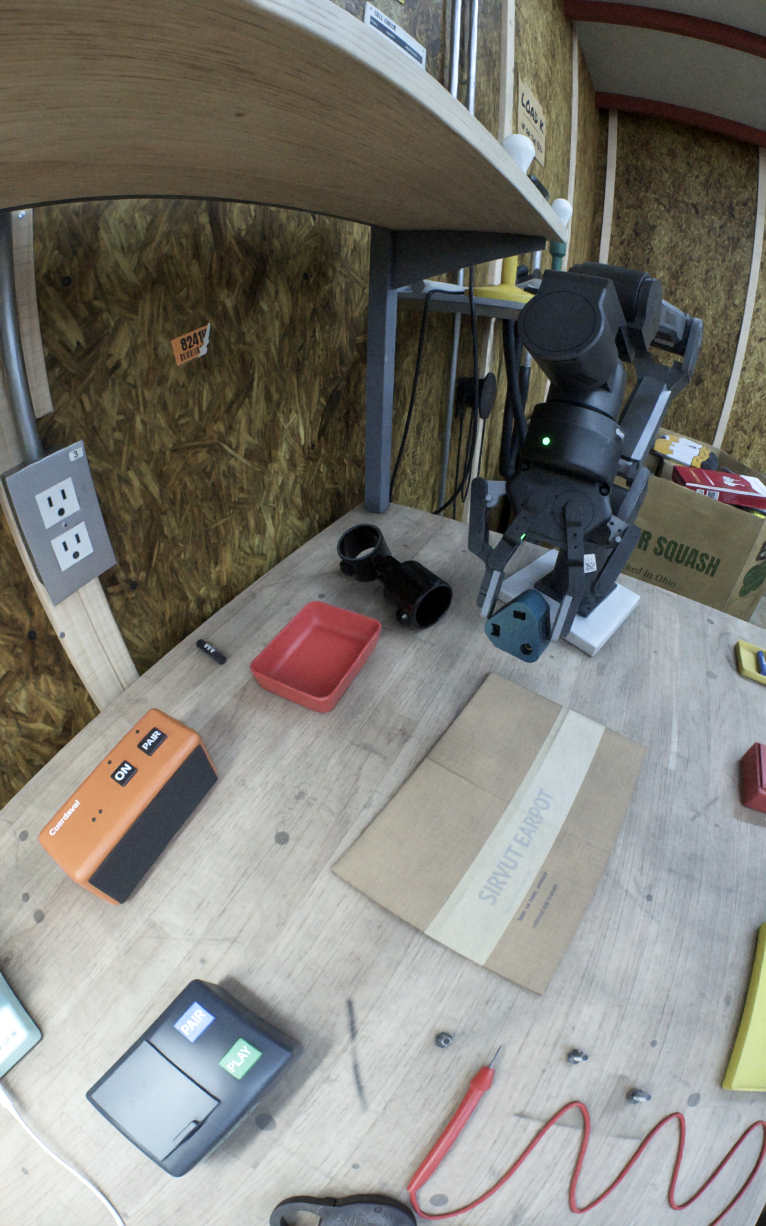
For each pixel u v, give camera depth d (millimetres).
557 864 296
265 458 555
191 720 392
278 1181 105
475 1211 89
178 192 196
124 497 383
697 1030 175
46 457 242
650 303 245
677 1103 131
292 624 464
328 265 490
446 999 222
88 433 318
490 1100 161
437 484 1158
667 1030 181
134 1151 97
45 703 356
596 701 431
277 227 385
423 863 299
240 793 339
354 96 96
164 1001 198
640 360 463
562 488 312
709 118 1056
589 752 378
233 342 424
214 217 311
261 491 573
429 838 316
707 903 256
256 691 425
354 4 188
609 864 296
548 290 230
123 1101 108
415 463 988
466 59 421
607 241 2231
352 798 345
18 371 203
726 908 249
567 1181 100
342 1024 206
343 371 627
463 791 348
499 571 341
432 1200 99
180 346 365
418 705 423
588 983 223
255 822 321
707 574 1359
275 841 310
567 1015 206
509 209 280
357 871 292
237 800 334
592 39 733
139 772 273
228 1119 119
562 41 666
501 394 1424
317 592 551
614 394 280
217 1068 144
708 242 1857
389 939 256
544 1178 105
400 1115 154
